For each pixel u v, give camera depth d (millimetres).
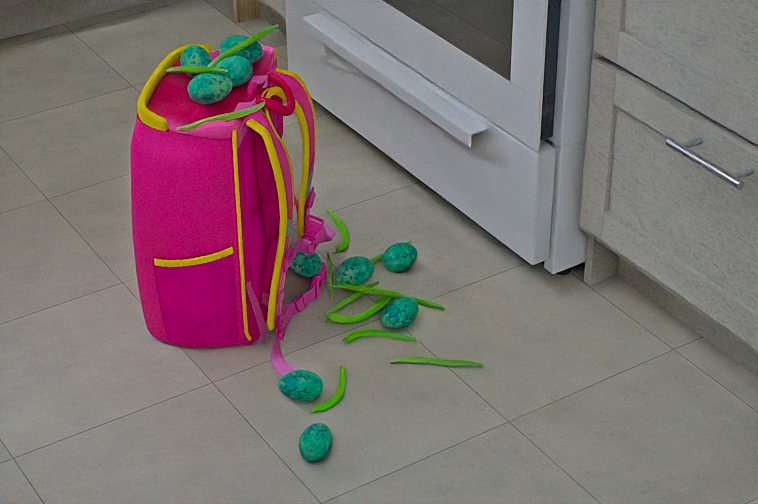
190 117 2192
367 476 2075
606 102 2203
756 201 2009
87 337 2339
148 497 2042
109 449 2123
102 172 2750
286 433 2150
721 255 2102
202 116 2195
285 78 2288
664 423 2164
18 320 2376
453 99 2435
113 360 2291
